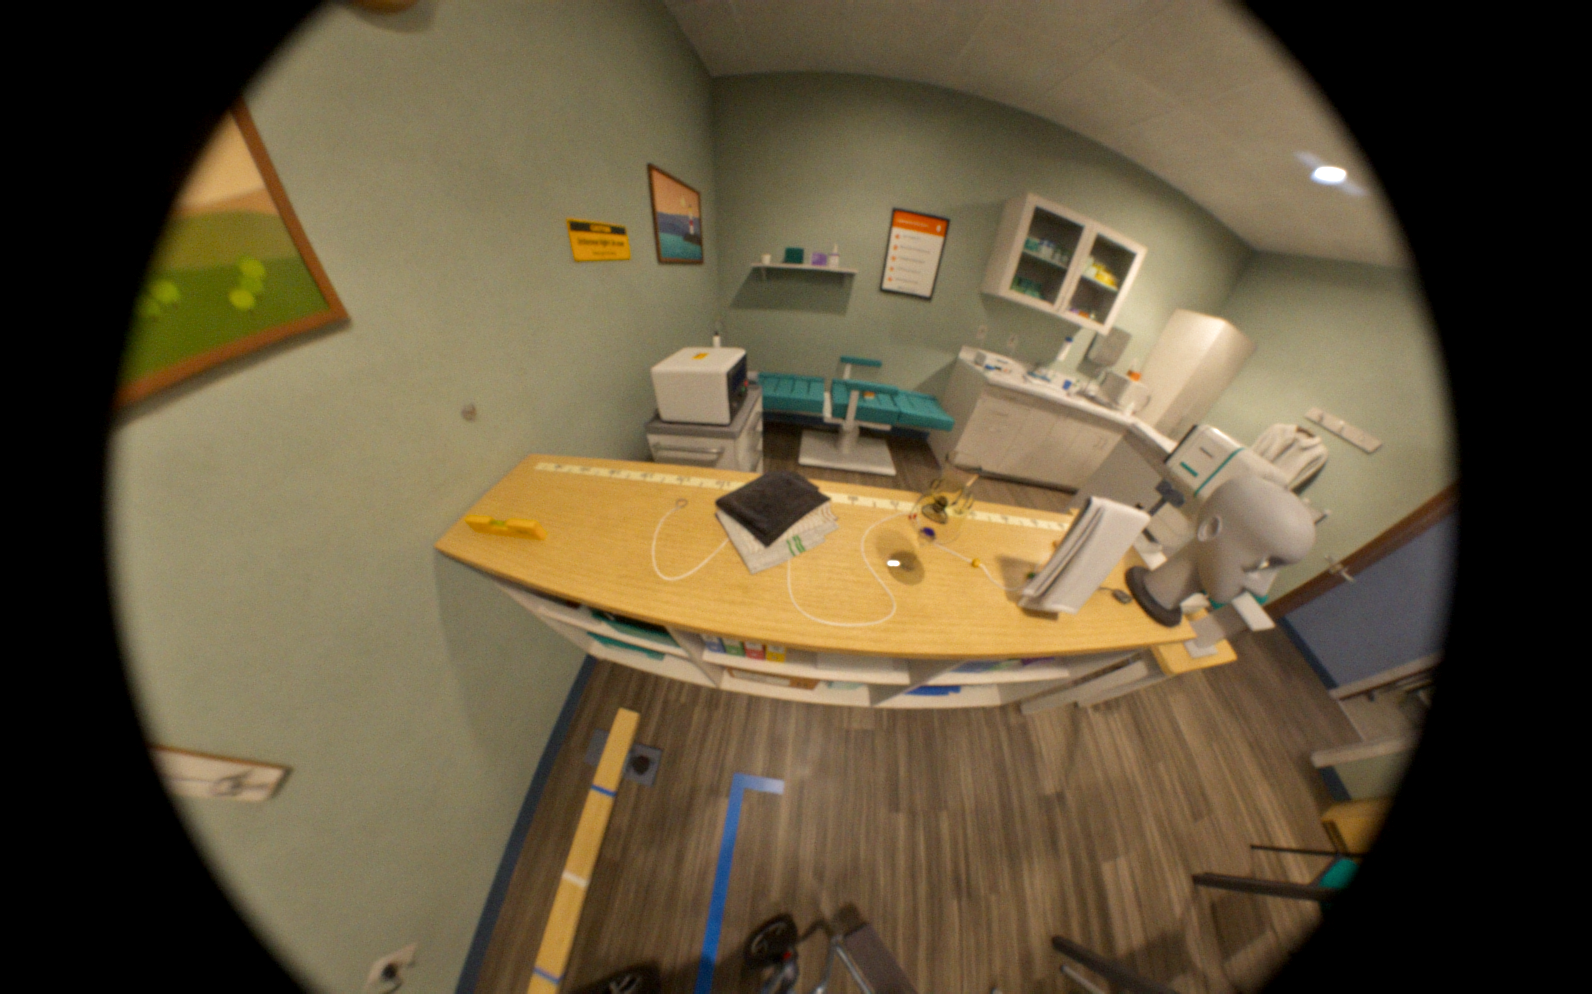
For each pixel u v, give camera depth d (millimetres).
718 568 462
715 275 1845
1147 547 659
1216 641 383
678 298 1415
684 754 865
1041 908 405
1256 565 191
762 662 711
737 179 1395
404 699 330
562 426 822
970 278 1636
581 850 519
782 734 947
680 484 616
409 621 370
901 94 906
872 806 752
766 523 495
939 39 528
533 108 328
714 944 422
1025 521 575
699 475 642
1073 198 1046
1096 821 560
